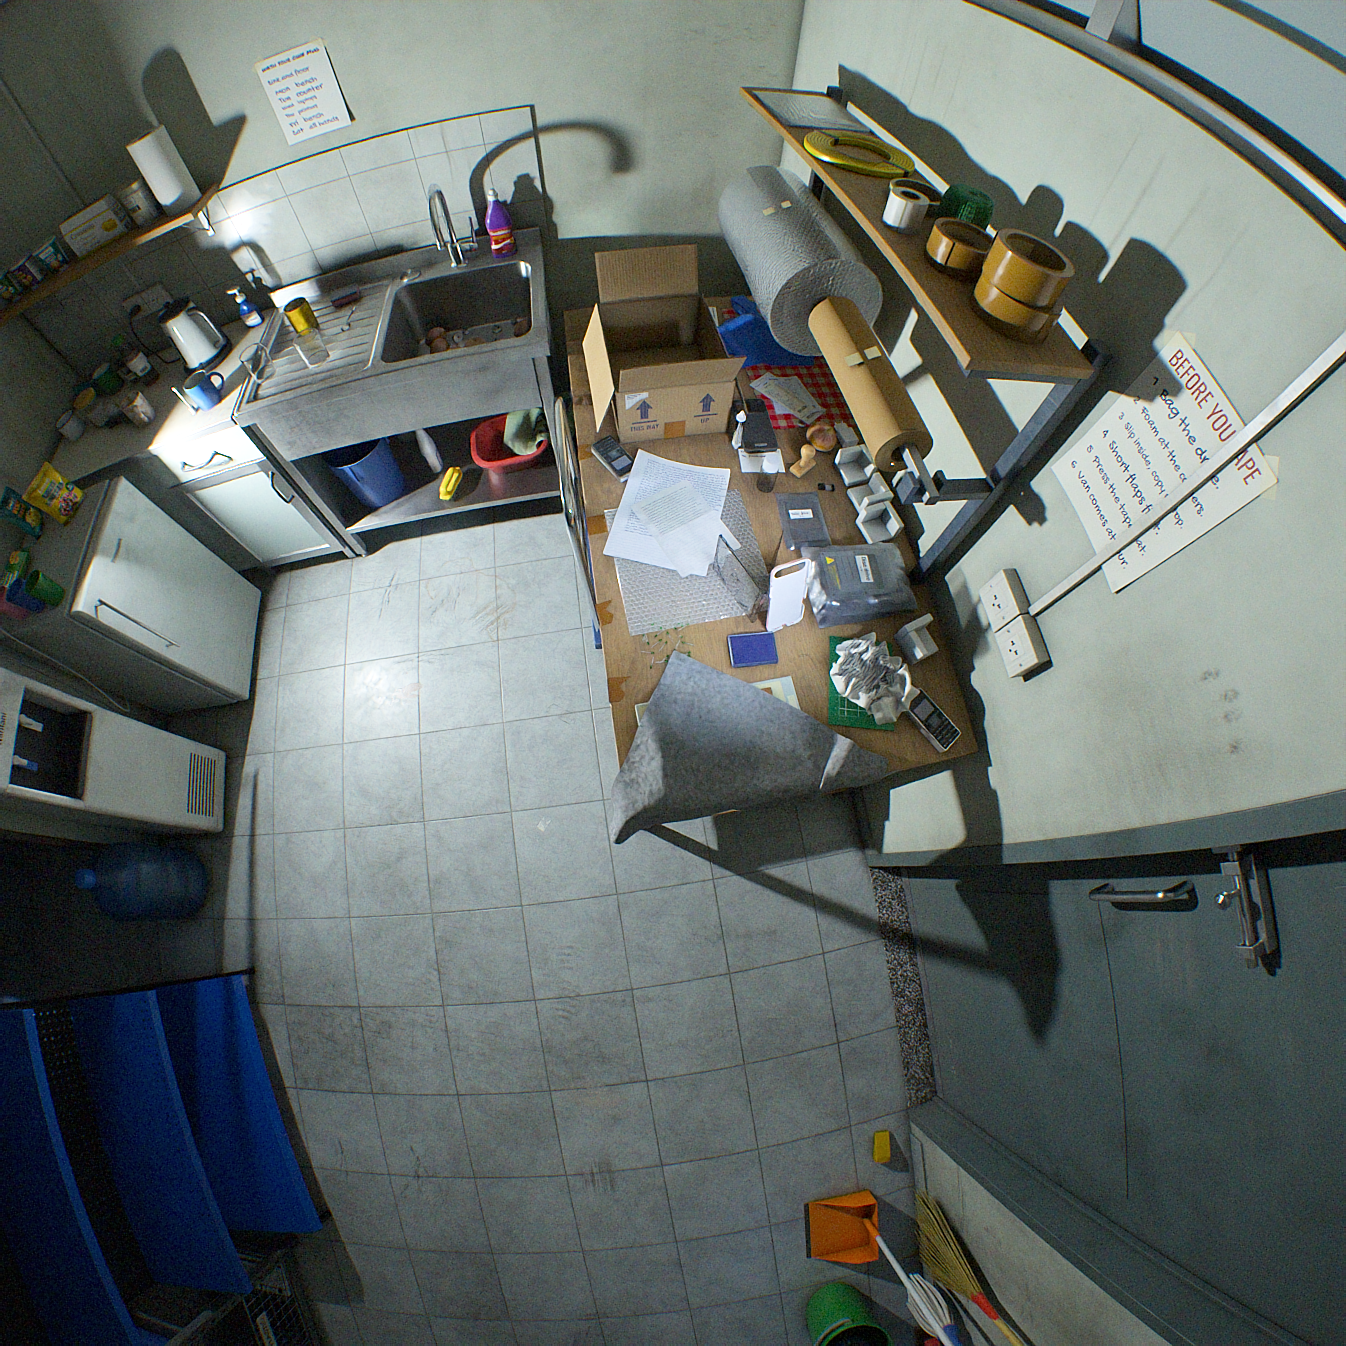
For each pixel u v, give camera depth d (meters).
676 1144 1.336
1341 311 0.225
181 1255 0.732
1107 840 0.653
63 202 0.791
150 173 0.780
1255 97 0.224
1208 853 0.548
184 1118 0.911
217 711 1.804
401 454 1.958
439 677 1.854
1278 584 0.368
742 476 1.195
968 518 0.862
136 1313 0.566
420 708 1.816
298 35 0.705
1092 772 0.688
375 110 0.954
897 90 0.701
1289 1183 0.285
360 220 1.238
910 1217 1.204
